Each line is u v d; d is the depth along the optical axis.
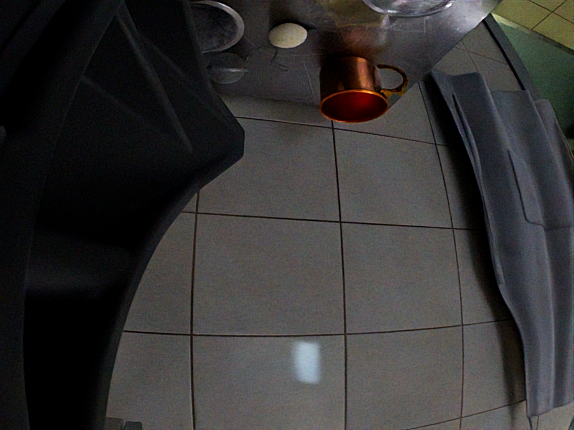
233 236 0.560
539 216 0.657
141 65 0.055
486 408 0.544
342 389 0.508
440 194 0.685
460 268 0.636
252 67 0.551
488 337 0.599
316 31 0.470
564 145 0.812
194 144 0.089
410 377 0.538
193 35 0.073
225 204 0.576
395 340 0.557
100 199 0.059
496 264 0.607
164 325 0.487
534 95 0.911
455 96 0.773
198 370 0.474
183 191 0.073
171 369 0.465
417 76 0.564
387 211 0.641
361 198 0.638
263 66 0.549
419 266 0.617
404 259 0.615
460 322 0.596
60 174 0.051
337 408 0.494
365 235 0.614
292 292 0.549
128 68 0.055
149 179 0.072
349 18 0.441
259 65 0.546
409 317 0.578
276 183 0.610
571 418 0.573
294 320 0.534
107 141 0.062
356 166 0.660
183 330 0.491
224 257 0.545
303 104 0.685
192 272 0.526
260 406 0.472
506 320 0.622
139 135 0.070
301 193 0.614
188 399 0.453
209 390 0.466
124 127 0.066
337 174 0.645
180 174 0.082
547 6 1.118
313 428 0.474
